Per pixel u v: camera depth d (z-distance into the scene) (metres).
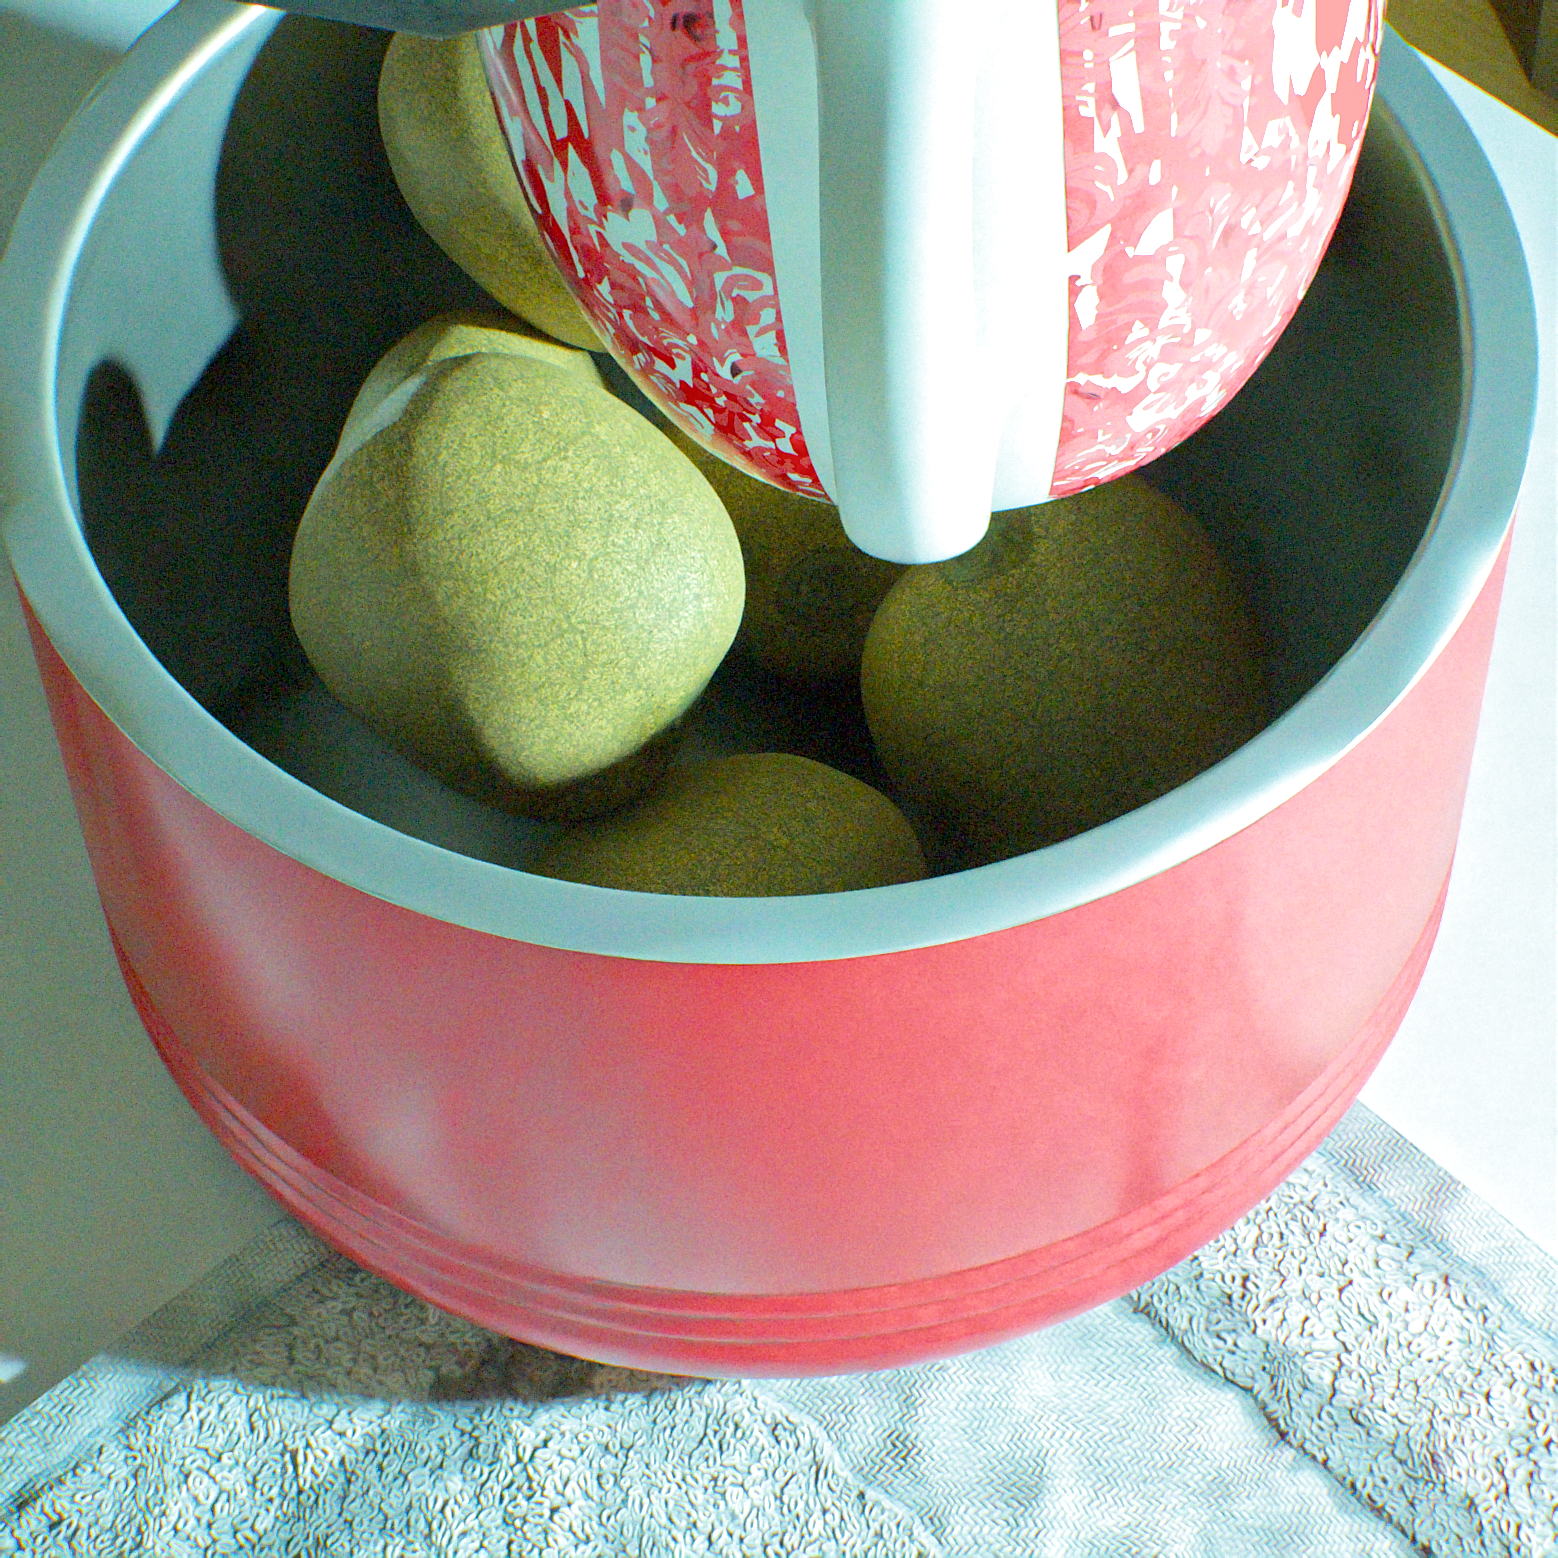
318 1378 0.519
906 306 0.334
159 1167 0.541
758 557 0.522
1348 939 0.478
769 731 0.549
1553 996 0.551
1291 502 0.549
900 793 0.519
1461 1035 0.548
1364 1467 0.510
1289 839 0.448
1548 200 0.627
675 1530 0.508
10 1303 0.530
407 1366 0.520
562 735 0.477
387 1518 0.509
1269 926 0.459
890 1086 0.451
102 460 0.509
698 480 0.483
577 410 0.478
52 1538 0.508
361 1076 0.469
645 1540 0.507
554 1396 0.518
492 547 0.471
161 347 0.525
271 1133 0.499
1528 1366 0.517
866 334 0.334
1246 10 0.362
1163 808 0.440
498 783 0.483
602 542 0.471
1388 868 0.477
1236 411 0.556
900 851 0.496
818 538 0.518
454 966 0.442
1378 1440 0.512
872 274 0.334
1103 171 0.366
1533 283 0.618
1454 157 0.494
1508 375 0.474
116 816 0.473
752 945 0.432
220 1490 0.511
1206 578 0.510
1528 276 0.483
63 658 0.456
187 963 0.482
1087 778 0.504
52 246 0.492
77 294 0.494
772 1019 0.439
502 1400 0.517
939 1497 0.509
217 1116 0.509
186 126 0.513
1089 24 0.353
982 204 0.366
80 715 0.463
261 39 0.518
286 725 0.545
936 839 0.521
